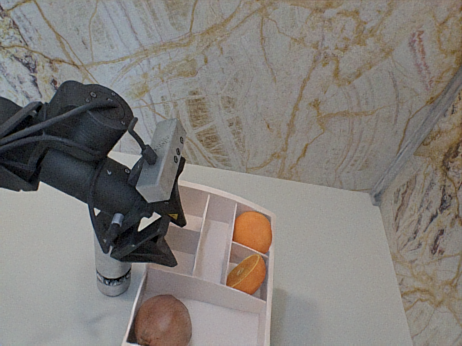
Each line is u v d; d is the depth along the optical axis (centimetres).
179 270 63.1
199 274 63.3
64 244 86.4
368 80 86.1
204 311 59.8
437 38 78.7
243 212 67.5
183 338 51.3
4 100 41.7
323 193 109.1
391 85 86.8
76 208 92.3
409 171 98.3
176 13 77.3
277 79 86.8
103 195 45.3
